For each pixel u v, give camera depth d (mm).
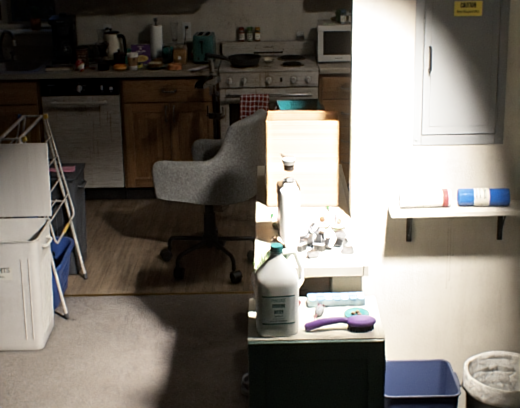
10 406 4525
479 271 3963
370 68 3743
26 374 4820
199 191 5710
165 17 7650
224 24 7667
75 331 5278
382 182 3862
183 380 4734
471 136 3812
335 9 7643
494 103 3773
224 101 7159
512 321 4022
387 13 3689
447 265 3955
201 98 7199
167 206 7312
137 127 7256
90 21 7654
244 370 4821
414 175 3855
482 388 3735
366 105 3781
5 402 4561
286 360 3127
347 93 7197
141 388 4666
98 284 5898
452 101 3768
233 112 7517
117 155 7314
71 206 5840
